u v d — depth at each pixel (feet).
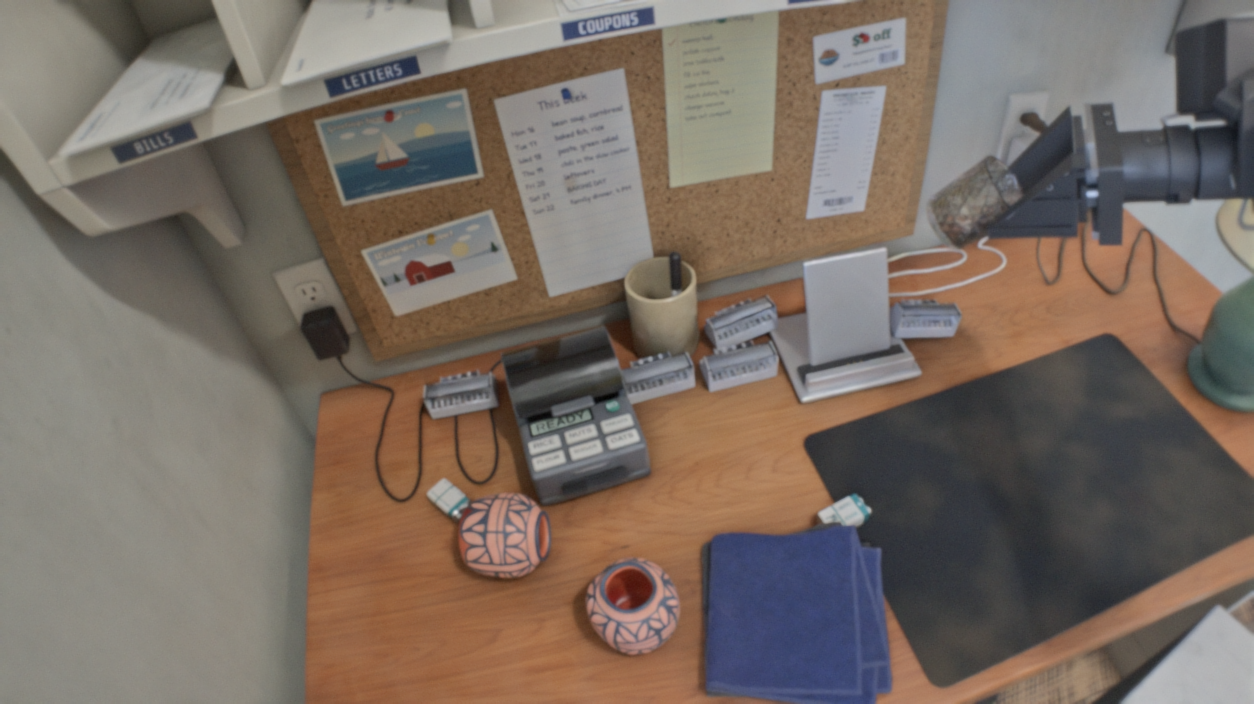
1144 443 2.268
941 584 2.028
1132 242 3.067
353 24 1.429
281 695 2.087
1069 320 2.753
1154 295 2.801
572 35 1.386
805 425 2.535
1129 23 2.543
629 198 2.558
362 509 2.458
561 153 2.368
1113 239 1.536
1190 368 2.444
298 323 2.627
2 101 1.149
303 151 2.123
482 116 2.209
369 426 2.738
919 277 3.029
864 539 2.174
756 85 2.355
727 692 1.862
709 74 2.289
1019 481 2.241
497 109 2.202
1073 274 2.948
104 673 1.331
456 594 2.193
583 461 2.292
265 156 2.155
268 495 2.459
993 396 2.509
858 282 2.546
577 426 2.395
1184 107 1.402
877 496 2.278
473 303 2.718
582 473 2.313
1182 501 2.083
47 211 1.497
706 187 2.607
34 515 1.259
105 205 1.443
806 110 2.471
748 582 2.070
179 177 1.847
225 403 2.296
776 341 2.795
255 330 2.610
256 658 2.011
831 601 1.994
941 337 2.765
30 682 1.142
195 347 2.162
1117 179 1.427
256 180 2.202
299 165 2.156
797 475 2.389
